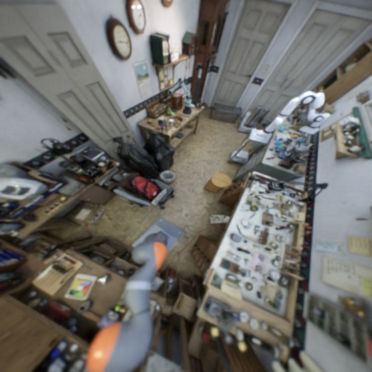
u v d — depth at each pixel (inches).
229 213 79.78
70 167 47.18
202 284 54.15
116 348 16.01
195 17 62.75
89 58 37.05
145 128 75.99
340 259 29.57
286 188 51.23
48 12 27.62
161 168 82.19
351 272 26.76
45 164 46.40
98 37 37.64
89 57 36.93
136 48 48.44
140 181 46.84
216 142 113.89
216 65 106.80
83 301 35.00
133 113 66.80
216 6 58.95
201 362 32.08
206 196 84.34
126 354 15.83
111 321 31.26
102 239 65.03
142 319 19.18
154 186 52.37
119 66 47.27
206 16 62.84
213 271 32.94
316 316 26.45
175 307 42.31
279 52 86.57
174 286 58.29
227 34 88.50
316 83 93.05
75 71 36.03
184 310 42.16
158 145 60.83
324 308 26.62
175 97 74.39
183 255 65.13
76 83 37.55
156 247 30.68
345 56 77.57
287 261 35.79
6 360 20.75
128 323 18.88
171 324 44.82
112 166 56.64
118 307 34.28
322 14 68.41
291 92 103.44
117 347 16.10
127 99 58.66
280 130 75.10
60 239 63.11
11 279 32.79
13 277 36.55
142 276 24.42
